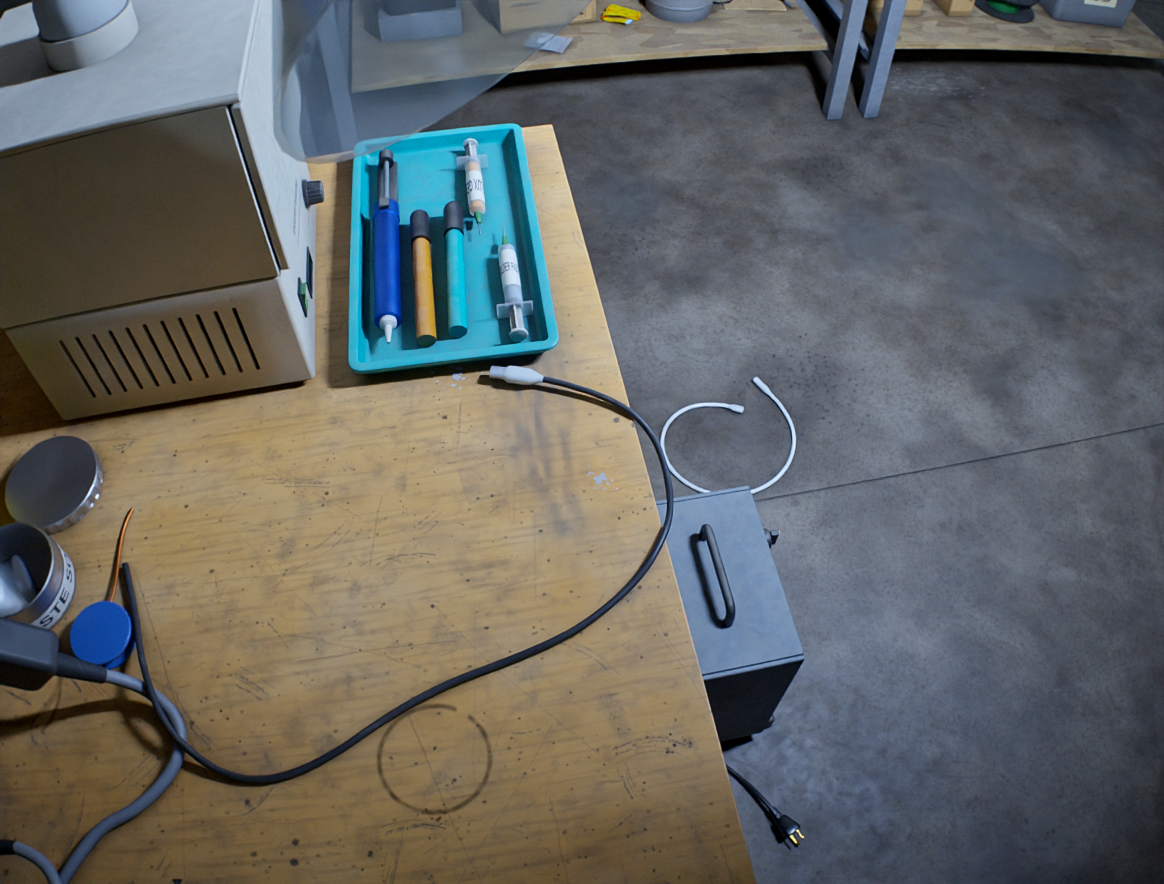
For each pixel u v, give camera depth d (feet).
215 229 1.594
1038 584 4.854
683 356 5.756
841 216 6.581
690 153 6.960
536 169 2.448
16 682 1.358
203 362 1.867
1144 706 4.407
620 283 6.115
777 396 5.588
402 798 1.491
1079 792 4.148
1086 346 5.915
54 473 1.812
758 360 5.751
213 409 1.961
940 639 4.666
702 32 6.982
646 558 1.774
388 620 1.685
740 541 3.773
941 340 5.896
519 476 1.877
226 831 1.437
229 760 1.512
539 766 1.533
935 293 6.149
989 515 5.116
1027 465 5.325
